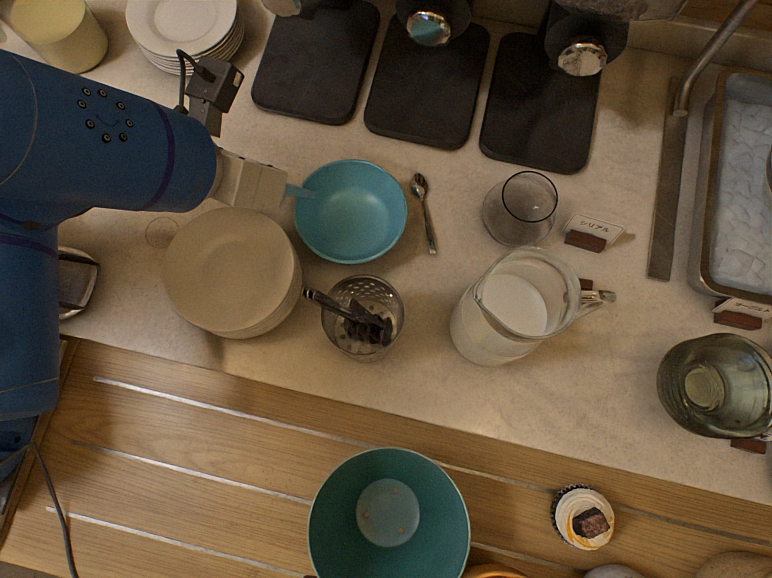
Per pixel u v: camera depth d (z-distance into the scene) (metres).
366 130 0.751
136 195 0.416
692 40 0.746
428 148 0.744
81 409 0.704
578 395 0.659
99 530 0.667
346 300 0.659
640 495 0.677
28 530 0.667
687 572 0.655
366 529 0.662
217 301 0.622
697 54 0.767
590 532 0.585
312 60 0.761
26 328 0.399
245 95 0.765
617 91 0.766
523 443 0.645
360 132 0.750
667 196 0.719
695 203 0.714
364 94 0.765
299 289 0.657
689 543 0.663
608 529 0.605
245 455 0.690
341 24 0.776
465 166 0.737
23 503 0.675
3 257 0.398
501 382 0.663
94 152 0.364
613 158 0.740
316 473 0.684
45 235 0.432
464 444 0.693
